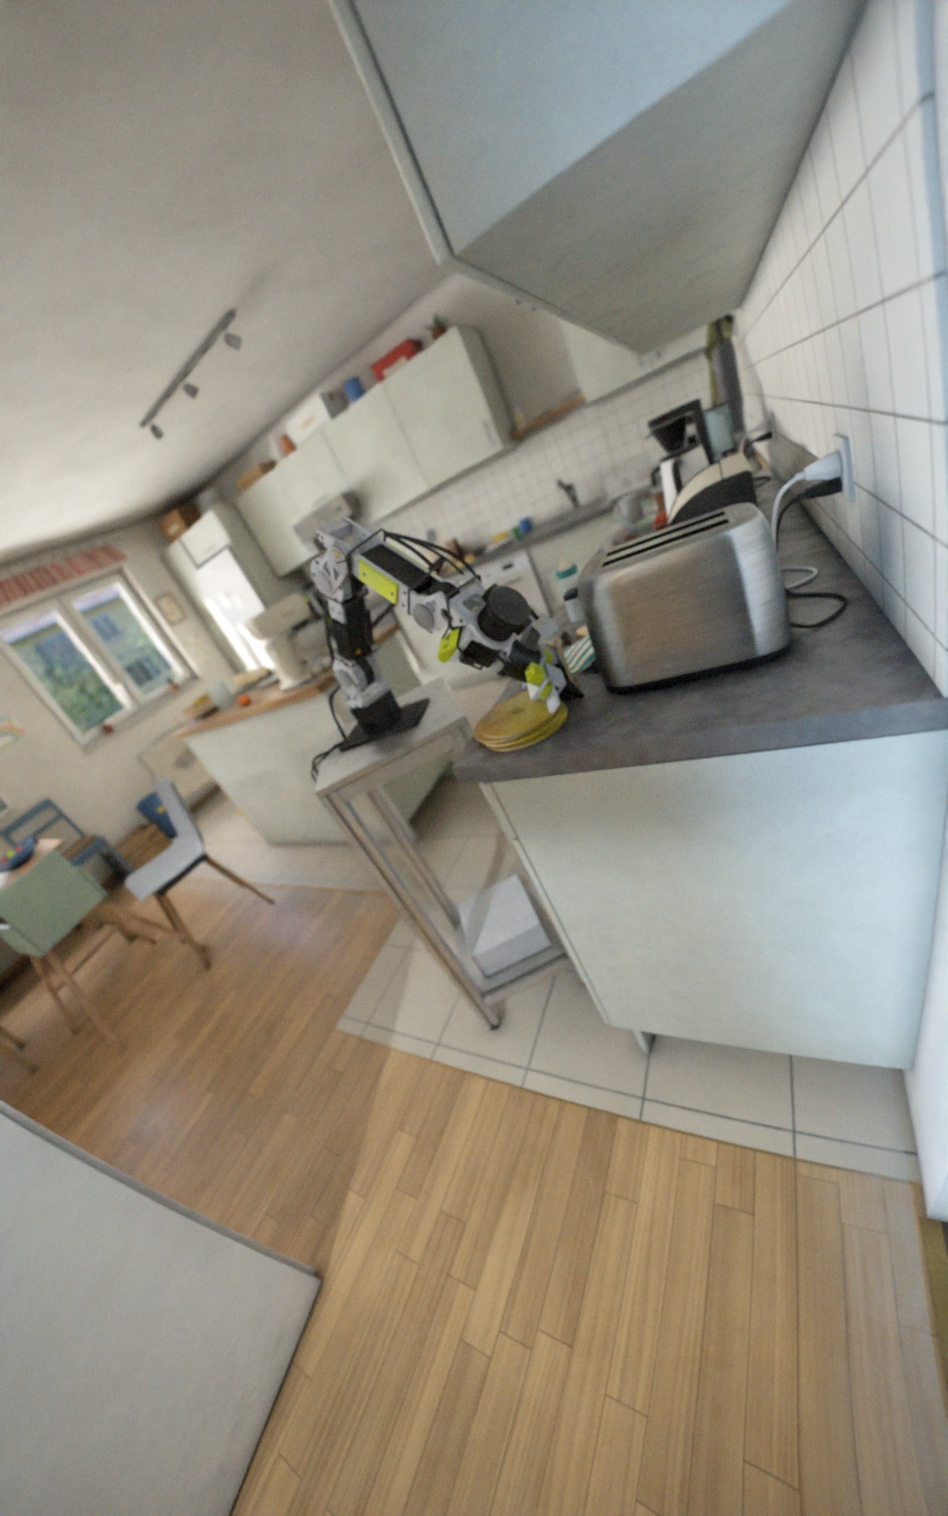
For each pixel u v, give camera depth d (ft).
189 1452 2.155
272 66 3.496
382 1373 2.586
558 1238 2.863
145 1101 5.362
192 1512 2.080
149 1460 2.005
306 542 12.270
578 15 0.897
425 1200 3.375
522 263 1.520
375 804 4.304
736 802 1.963
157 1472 2.016
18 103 2.840
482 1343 2.551
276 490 12.206
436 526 12.215
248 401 10.144
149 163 3.820
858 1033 2.489
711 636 2.041
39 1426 1.729
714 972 2.675
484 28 0.961
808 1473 1.696
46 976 6.756
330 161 4.846
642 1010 3.232
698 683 2.161
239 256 5.663
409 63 1.046
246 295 6.531
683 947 2.654
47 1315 1.878
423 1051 4.473
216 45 3.132
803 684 1.807
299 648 7.004
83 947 9.784
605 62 0.929
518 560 9.950
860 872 1.906
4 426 6.322
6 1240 1.846
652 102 0.943
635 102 0.953
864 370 1.545
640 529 5.376
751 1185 2.672
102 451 8.733
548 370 9.266
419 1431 2.298
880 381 1.421
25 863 7.965
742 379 6.836
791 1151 2.719
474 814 7.557
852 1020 2.447
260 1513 2.194
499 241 1.302
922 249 0.942
